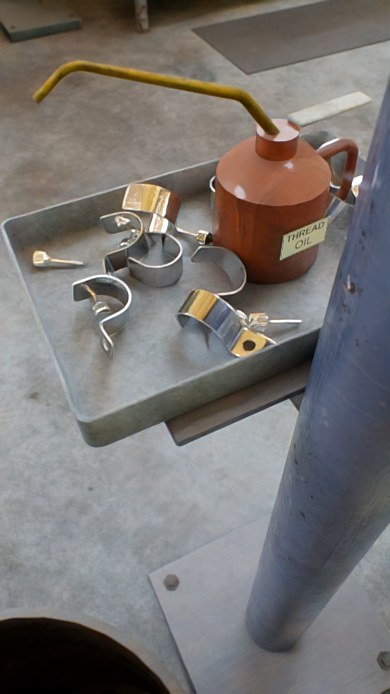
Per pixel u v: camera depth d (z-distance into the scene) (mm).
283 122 341
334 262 405
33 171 1599
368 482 303
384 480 298
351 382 251
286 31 2229
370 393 245
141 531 900
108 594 838
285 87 1917
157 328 365
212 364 344
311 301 379
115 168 1602
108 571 860
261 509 921
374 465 287
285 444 1001
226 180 348
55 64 2070
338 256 409
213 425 320
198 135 1715
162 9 2420
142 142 1694
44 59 2101
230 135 1712
